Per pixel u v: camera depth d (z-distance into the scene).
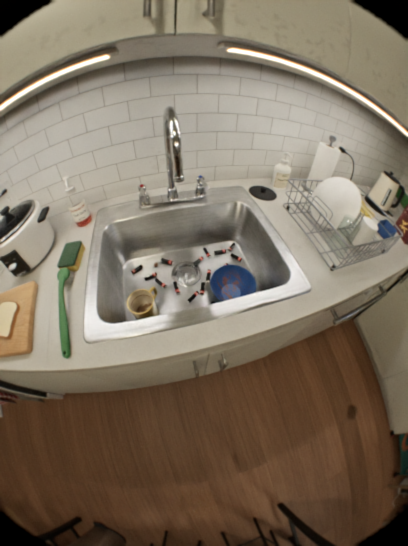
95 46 0.113
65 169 0.525
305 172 0.807
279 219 0.620
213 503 0.599
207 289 0.680
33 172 0.469
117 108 0.425
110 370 0.471
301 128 0.604
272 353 1.223
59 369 0.328
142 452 0.820
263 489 0.647
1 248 0.350
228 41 0.174
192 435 0.913
